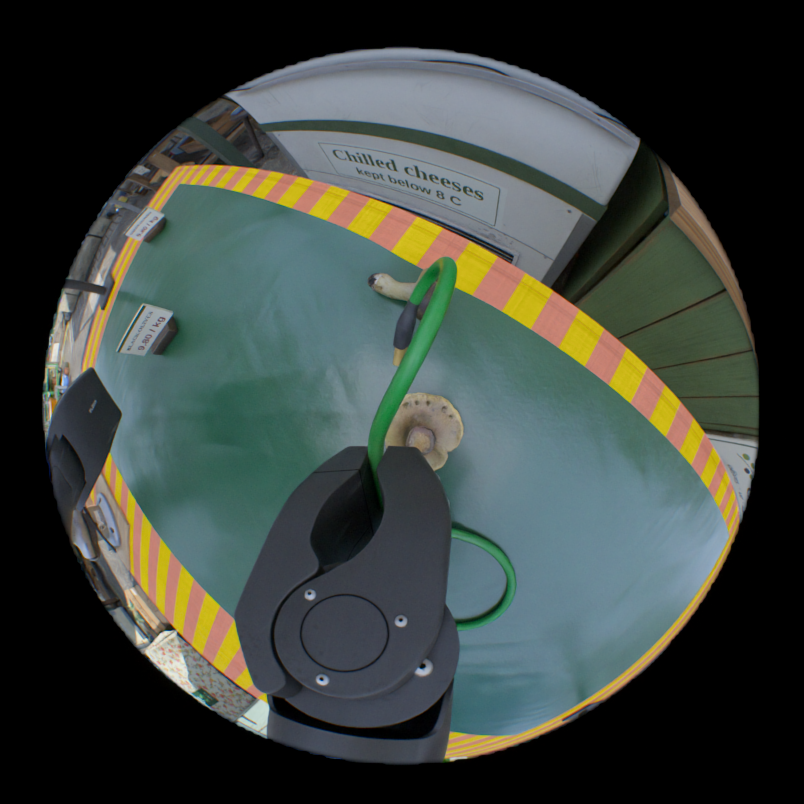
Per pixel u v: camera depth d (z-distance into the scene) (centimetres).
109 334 32.0
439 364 21.8
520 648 20.4
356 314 23.0
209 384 26.1
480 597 21.3
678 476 17.7
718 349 24.5
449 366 21.7
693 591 15.4
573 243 46.7
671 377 44.6
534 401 20.5
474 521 21.4
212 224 26.6
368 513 14.6
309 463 23.9
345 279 23.2
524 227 52.3
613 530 19.1
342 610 7.1
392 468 13.2
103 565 183.5
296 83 25.9
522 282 20.6
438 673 6.2
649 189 23.3
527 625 20.4
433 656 6.7
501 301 20.9
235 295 25.5
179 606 29.6
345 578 8.1
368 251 22.8
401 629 6.6
